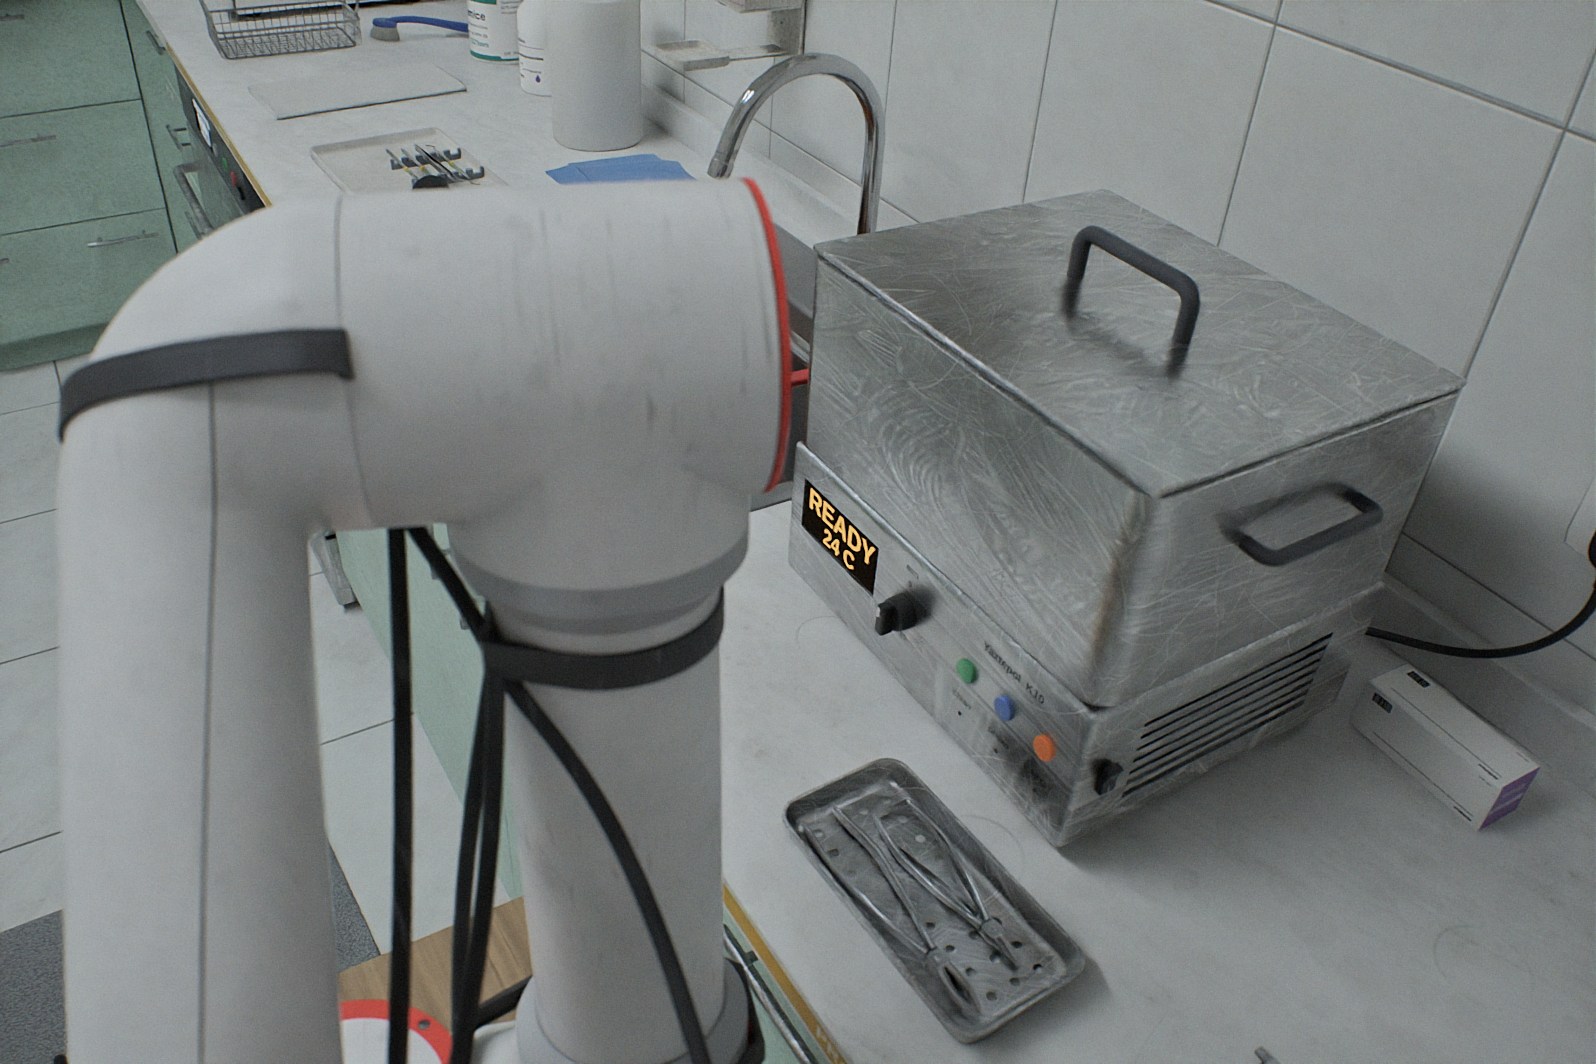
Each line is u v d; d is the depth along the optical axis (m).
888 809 0.833
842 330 0.854
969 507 0.784
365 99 1.901
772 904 0.778
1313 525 0.750
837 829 0.824
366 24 2.257
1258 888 0.810
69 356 2.982
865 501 0.894
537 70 1.953
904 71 1.379
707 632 0.486
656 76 1.897
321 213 0.396
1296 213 0.998
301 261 0.382
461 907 0.520
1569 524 0.828
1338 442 0.711
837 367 0.874
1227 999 0.741
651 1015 0.558
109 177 2.762
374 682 2.172
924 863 0.806
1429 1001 0.747
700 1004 0.576
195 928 0.340
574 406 0.402
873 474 0.872
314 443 0.385
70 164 2.704
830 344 0.873
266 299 0.377
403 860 0.430
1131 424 0.693
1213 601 0.733
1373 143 0.922
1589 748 0.884
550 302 0.394
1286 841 0.844
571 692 0.472
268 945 0.350
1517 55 0.812
